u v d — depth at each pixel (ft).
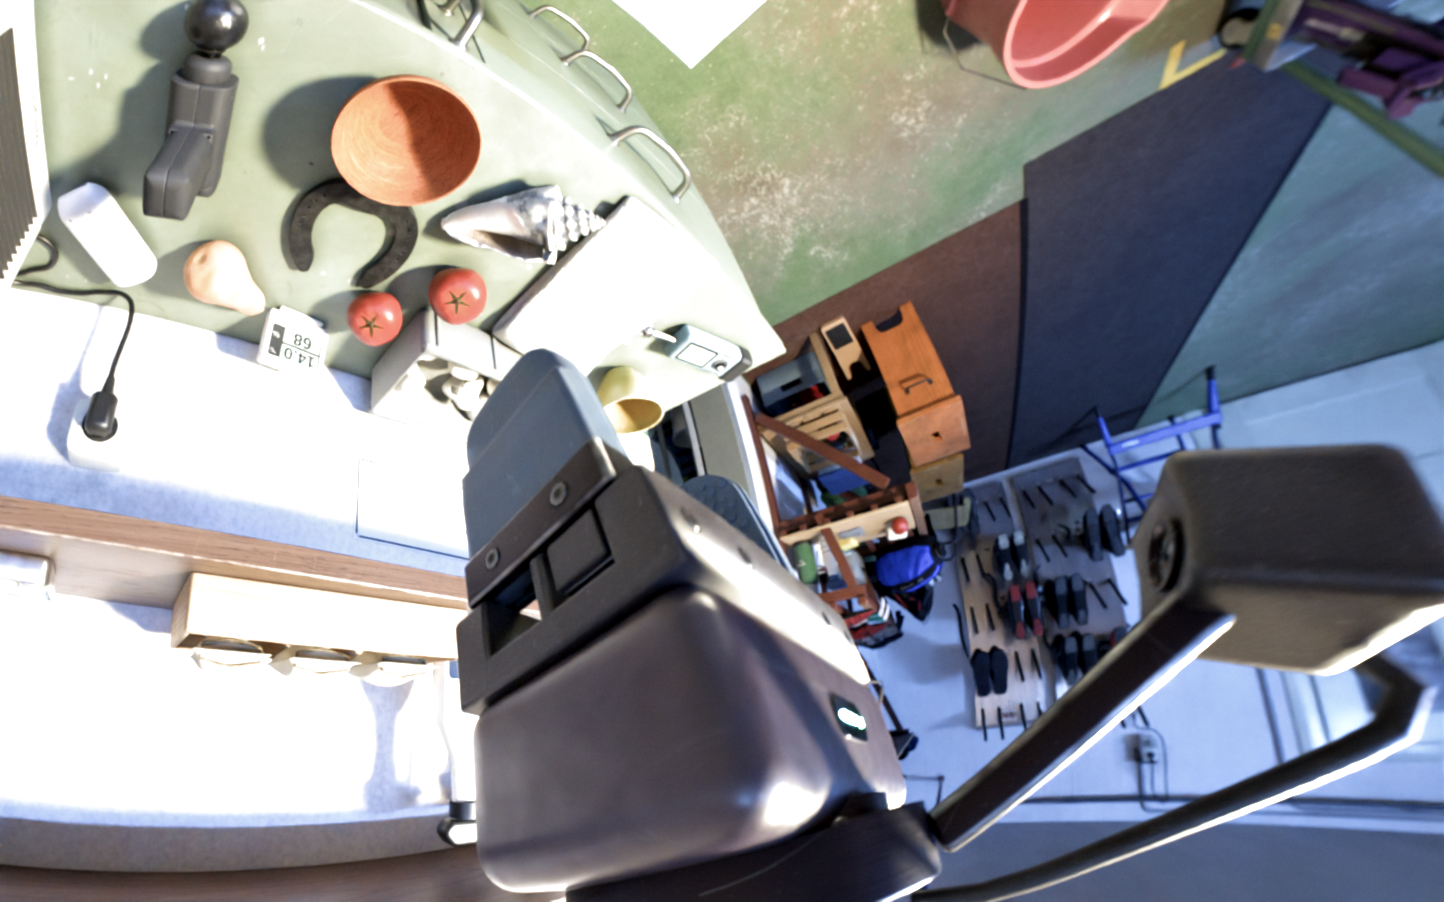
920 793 6.629
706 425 5.120
